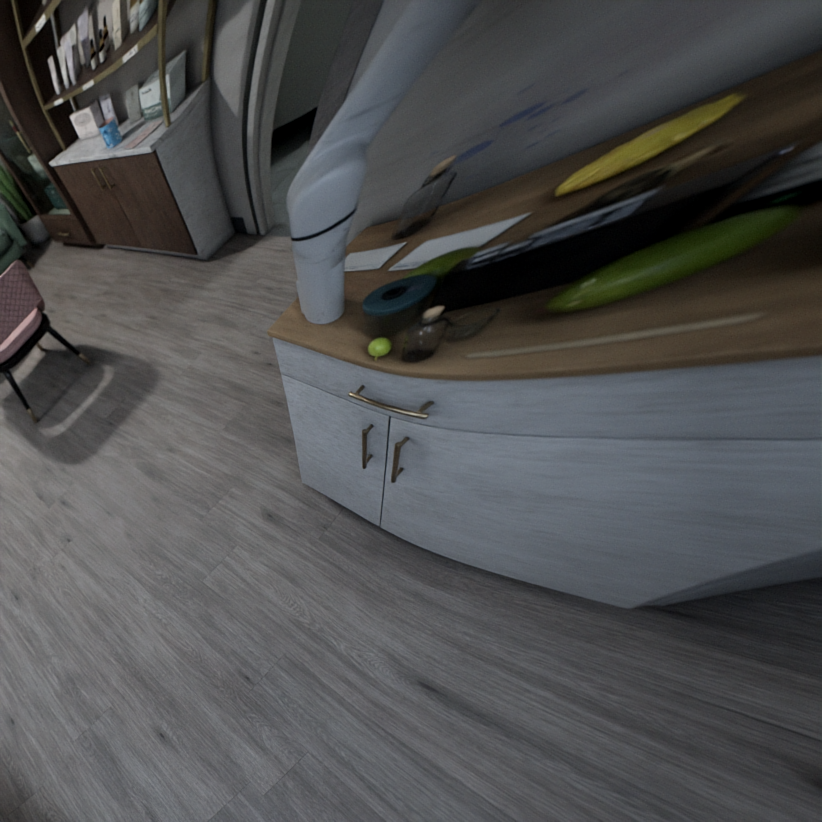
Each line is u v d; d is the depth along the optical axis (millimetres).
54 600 1979
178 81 2127
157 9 2000
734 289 729
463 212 963
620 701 1086
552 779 1059
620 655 1111
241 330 2198
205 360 2230
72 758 1581
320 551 1475
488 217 930
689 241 727
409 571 1280
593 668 1108
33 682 1828
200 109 2151
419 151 980
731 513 853
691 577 968
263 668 1394
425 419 892
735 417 750
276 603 1477
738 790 1038
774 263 734
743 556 908
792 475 794
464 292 824
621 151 867
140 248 3084
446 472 965
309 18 2585
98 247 3453
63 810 1491
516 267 791
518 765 1070
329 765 1156
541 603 1164
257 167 2220
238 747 1307
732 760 1050
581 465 844
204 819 1245
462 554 1150
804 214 757
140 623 1712
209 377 2158
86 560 1996
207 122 2199
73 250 3671
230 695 1408
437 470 975
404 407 904
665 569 969
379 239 1030
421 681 1154
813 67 860
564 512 928
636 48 888
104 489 2153
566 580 1074
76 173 2767
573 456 835
